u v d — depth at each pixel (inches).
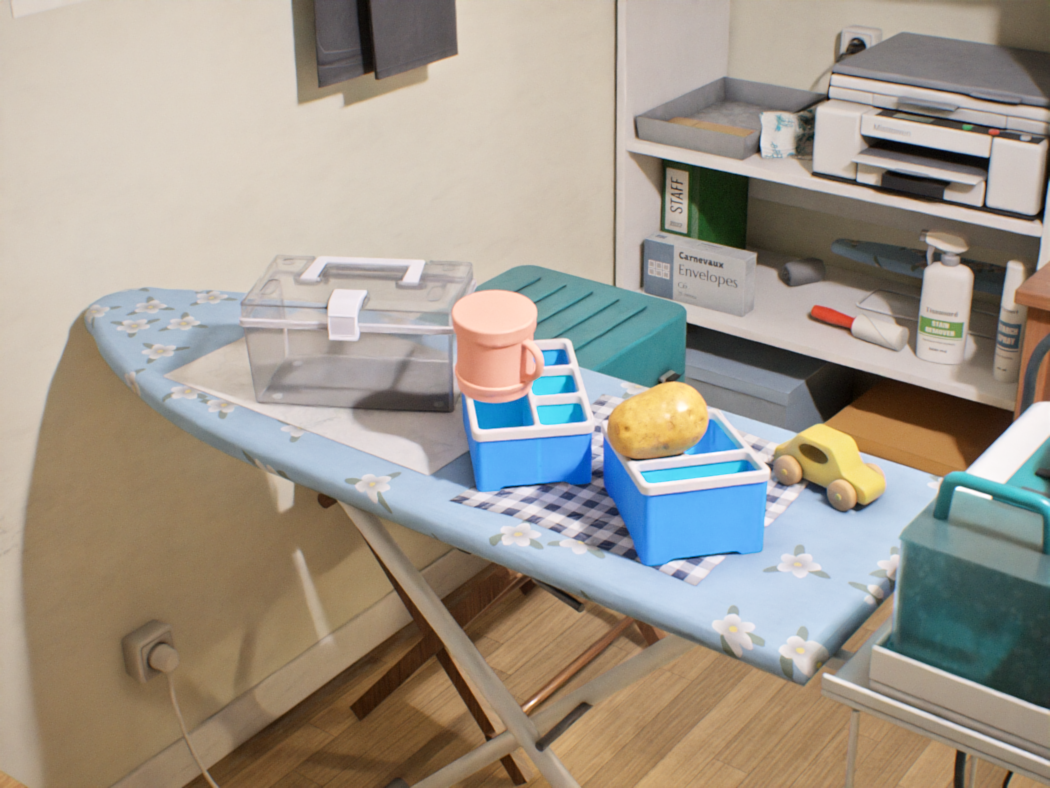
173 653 97.08
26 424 87.01
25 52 80.80
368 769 105.92
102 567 94.34
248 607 105.95
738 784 103.92
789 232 139.13
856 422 125.72
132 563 96.25
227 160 93.94
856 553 63.32
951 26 123.20
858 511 66.17
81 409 89.88
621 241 129.77
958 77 111.49
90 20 83.49
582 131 123.17
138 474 94.73
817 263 132.81
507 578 94.22
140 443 94.21
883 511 66.13
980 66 113.88
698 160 122.44
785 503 66.78
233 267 96.62
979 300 130.53
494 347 67.02
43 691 93.12
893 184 112.10
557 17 116.68
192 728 104.58
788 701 111.51
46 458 88.76
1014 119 108.37
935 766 105.13
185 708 103.51
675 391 62.76
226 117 92.99
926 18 124.18
